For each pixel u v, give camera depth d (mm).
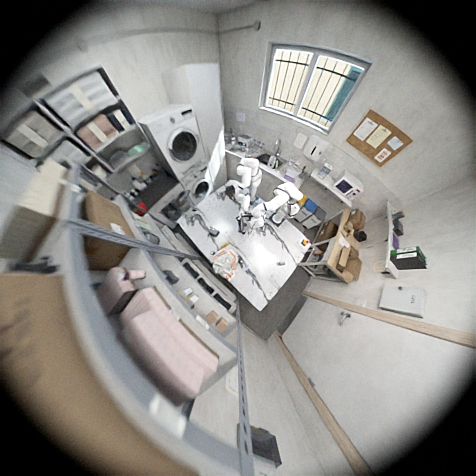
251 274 1102
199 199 2116
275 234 1247
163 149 924
